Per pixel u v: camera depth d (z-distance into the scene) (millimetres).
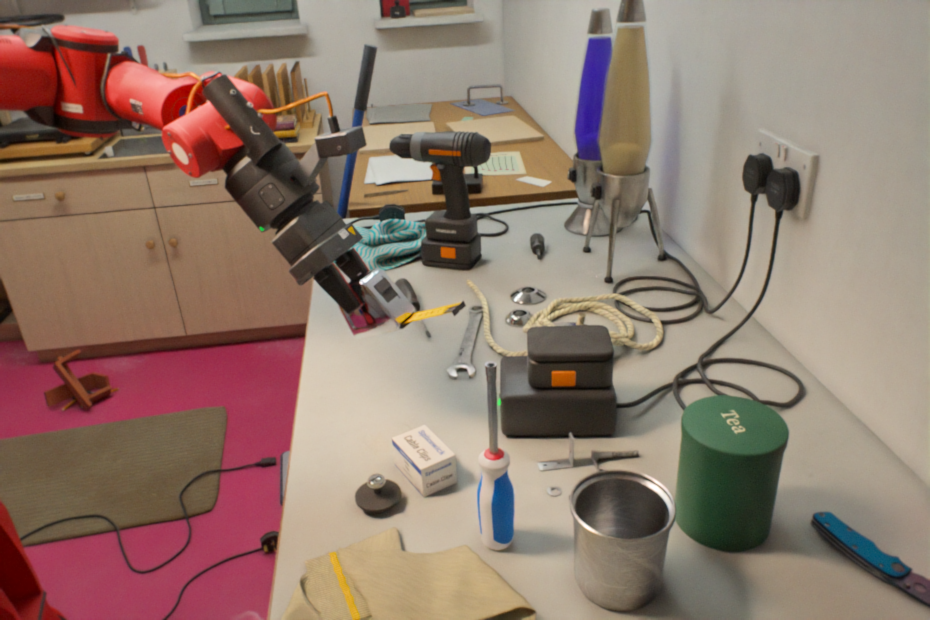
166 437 2466
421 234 1464
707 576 711
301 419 979
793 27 977
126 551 2020
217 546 2019
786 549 736
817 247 974
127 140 2852
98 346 2981
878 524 760
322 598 706
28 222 2675
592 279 1317
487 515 730
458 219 1355
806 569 713
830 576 704
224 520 2109
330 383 1054
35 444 2469
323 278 863
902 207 806
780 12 1004
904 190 800
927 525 755
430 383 1041
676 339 1114
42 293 2800
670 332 1134
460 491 837
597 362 878
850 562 718
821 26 917
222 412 2580
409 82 3127
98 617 1825
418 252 1456
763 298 1130
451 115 2771
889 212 827
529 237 1510
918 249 788
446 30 3052
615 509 726
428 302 1269
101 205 2679
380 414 980
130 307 2867
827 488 811
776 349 1074
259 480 2257
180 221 2740
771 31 1032
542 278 1331
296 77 2827
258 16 3127
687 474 731
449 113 2803
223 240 2792
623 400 980
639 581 659
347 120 3166
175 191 2688
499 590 695
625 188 1259
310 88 3090
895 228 820
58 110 963
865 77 844
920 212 779
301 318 2975
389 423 961
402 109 2885
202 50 2975
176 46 2957
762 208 1106
